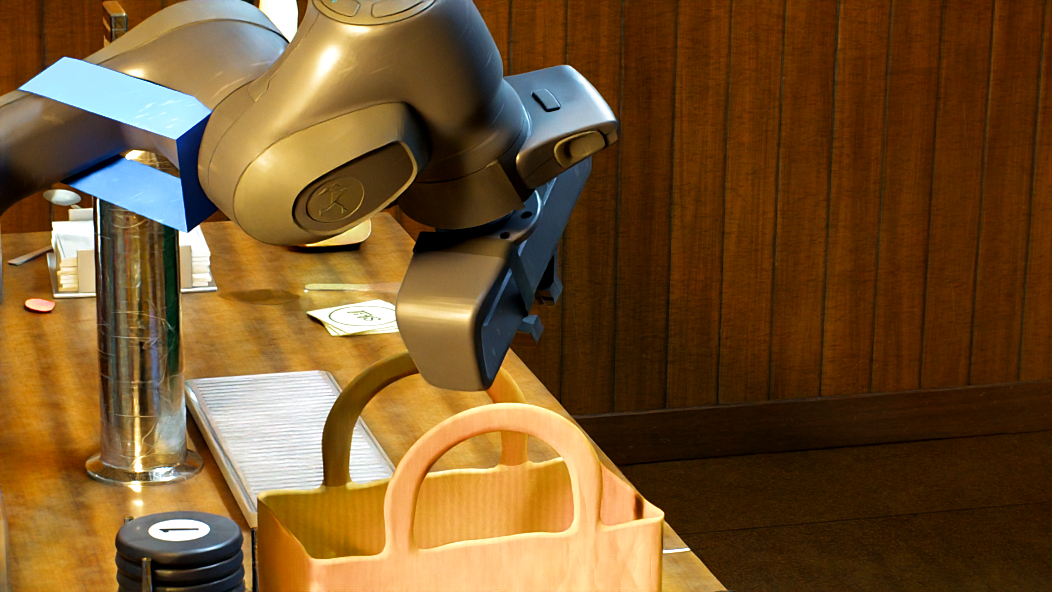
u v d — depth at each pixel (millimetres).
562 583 2014
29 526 2653
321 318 3258
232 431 2845
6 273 3436
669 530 2662
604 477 2125
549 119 1654
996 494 5183
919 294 5365
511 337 1718
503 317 1705
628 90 5085
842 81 5184
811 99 5180
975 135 5288
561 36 5020
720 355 5303
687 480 5234
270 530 2037
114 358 2732
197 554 2292
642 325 5240
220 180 1557
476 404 2997
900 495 5172
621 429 5281
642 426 5290
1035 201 5364
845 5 5138
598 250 5170
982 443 5442
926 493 5184
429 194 1633
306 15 1556
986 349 5440
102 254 2705
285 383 2986
